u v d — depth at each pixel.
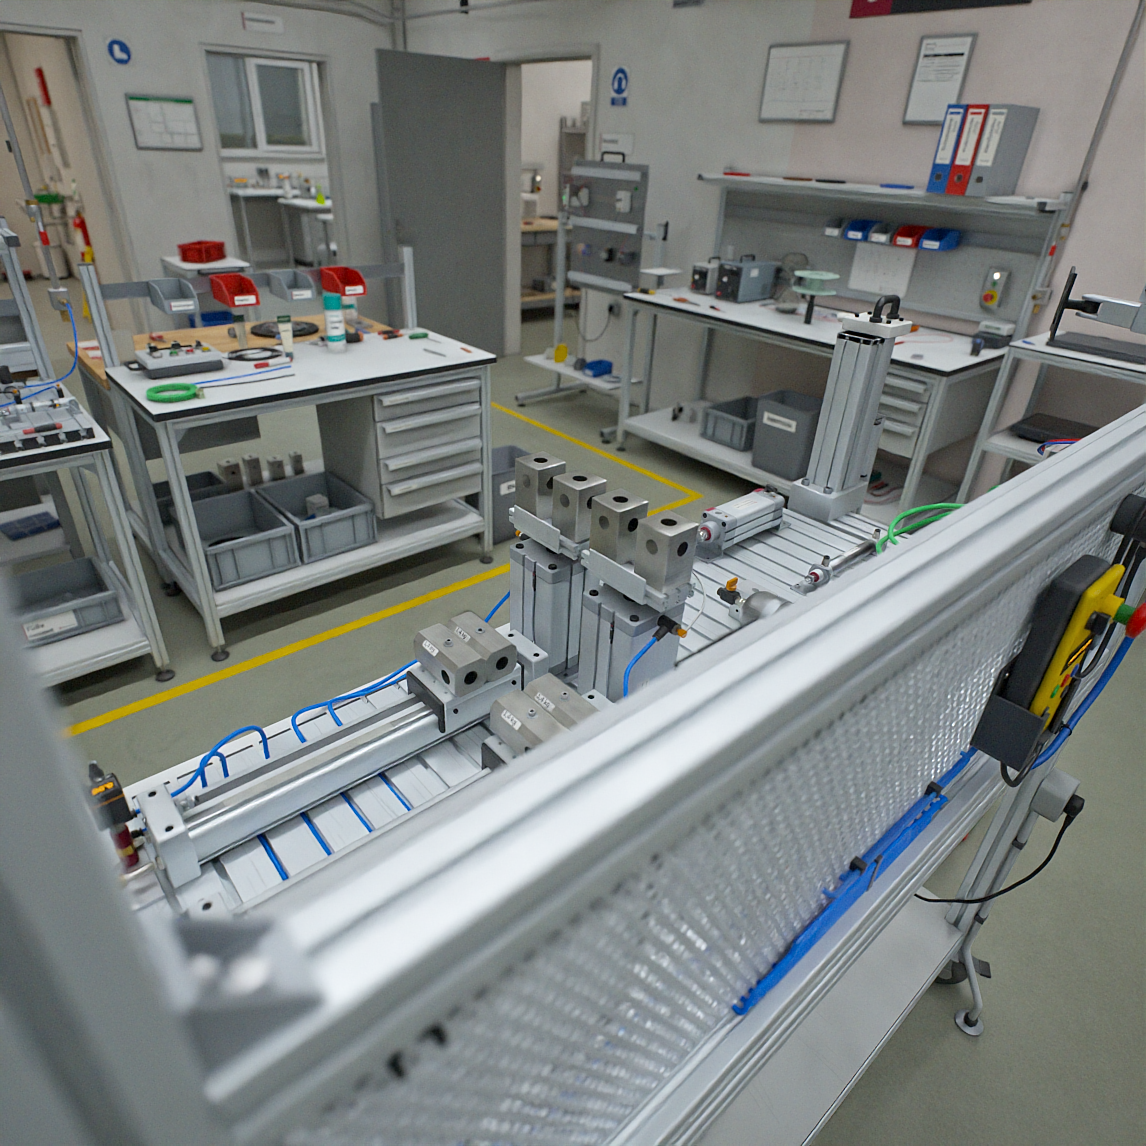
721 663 0.400
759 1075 1.311
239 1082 0.218
